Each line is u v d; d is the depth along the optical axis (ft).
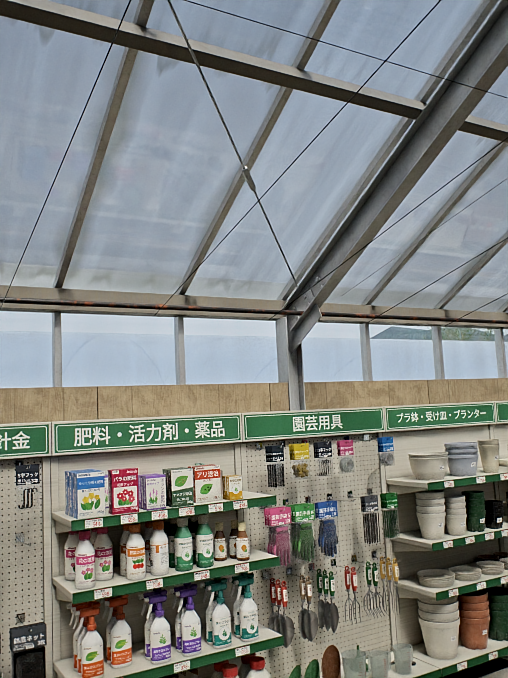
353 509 11.285
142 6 6.600
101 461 9.194
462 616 11.304
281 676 10.198
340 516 11.130
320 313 10.690
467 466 11.541
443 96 8.435
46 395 9.185
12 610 8.384
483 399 13.636
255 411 10.851
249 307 11.208
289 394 11.209
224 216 9.476
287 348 11.301
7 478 8.547
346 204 10.087
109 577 8.364
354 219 9.983
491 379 13.833
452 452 11.631
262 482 10.450
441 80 8.545
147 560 8.673
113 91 7.357
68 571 8.417
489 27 7.780
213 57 7.076
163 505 8.563
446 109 8.386
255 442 10.475
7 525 8.477
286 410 11.159
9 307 9.218
